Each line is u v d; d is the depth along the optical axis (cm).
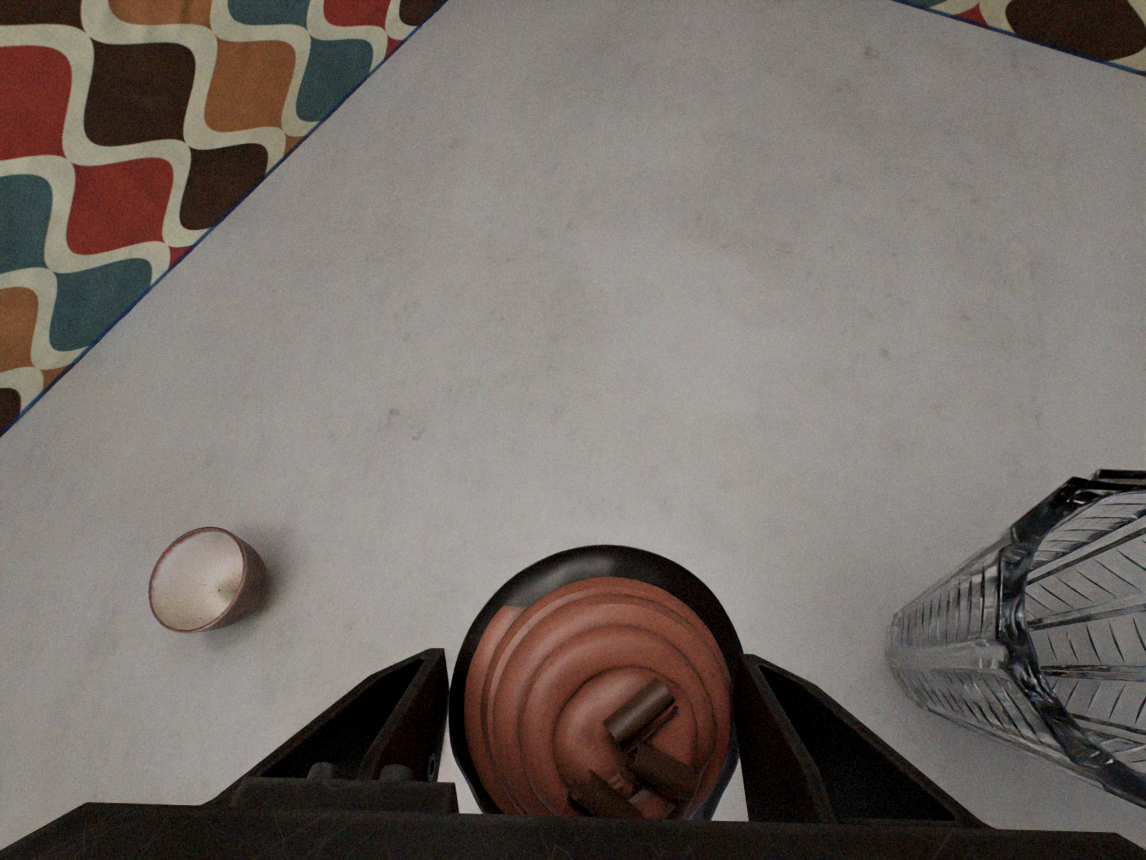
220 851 5.7
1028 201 55.3
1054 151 56.8
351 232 65.5
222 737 48.1
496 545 50.7
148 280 65.9
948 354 51.1
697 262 57.9
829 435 50.0
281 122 68.5
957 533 45.9
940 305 52.8
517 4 75.3
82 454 60.0
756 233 58.2
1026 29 61.2
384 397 57.4
